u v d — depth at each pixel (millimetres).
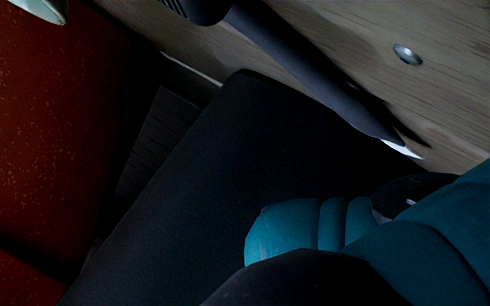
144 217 350
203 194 339
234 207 332
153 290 331
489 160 106
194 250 331
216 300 94
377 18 208
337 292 90
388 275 94
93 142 452
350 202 151
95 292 345
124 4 395
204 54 391
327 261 93
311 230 148
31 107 436
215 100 365
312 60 266
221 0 208
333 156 330
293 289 90
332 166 330
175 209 342
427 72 223
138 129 480
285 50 261
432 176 153
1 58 436
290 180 330
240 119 346
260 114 343
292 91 342
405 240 96
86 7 443
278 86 345
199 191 340
